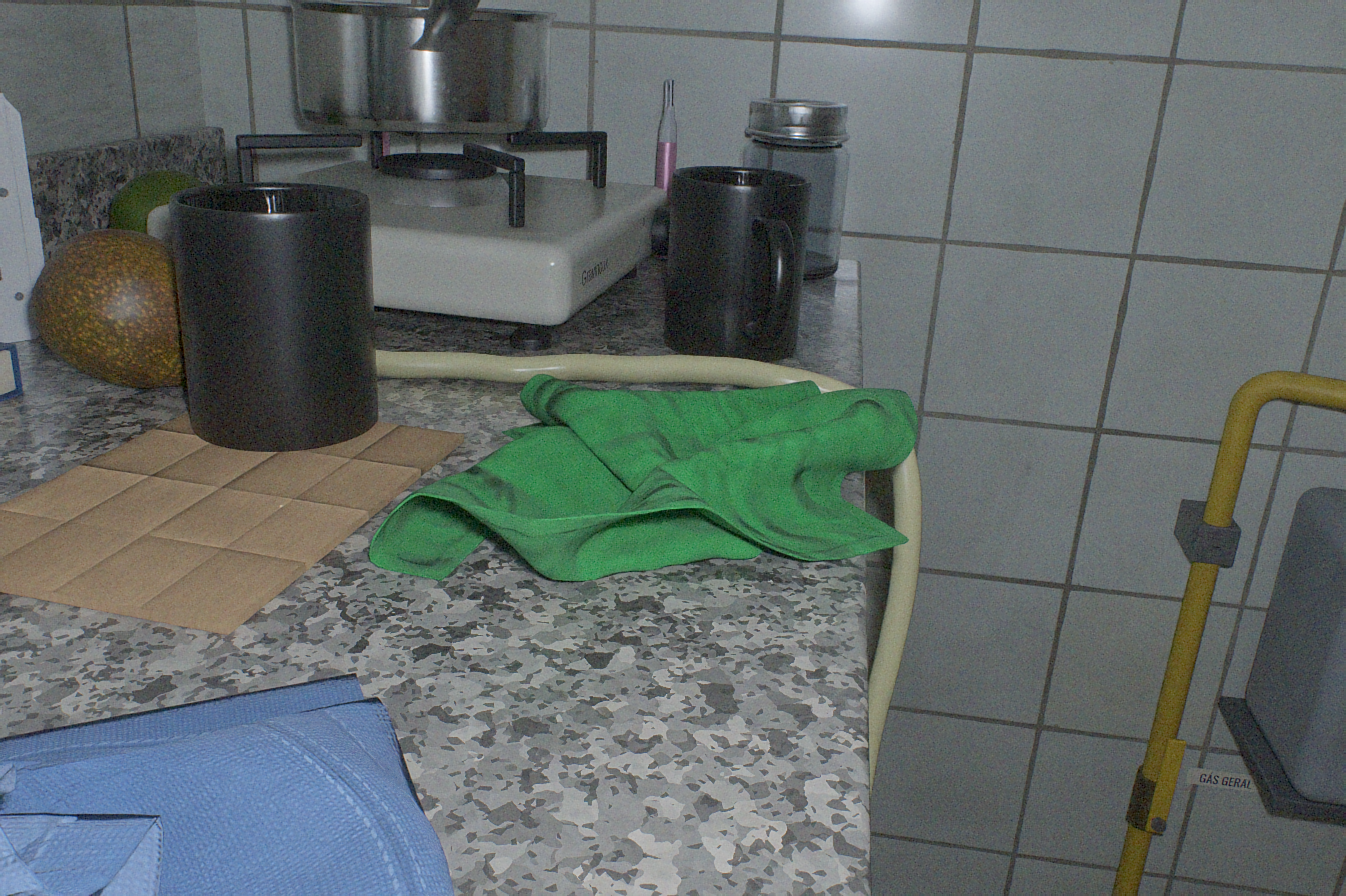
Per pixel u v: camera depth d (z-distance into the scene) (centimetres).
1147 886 111.7
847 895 25.9
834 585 40.1
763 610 38.1
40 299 51.2
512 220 64.8
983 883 114.5
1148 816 100.2
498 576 39.4
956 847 113.5
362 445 48.9
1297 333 91.6
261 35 96.1
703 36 90.7
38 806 22.3
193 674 32.8
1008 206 91.6
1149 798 101.6
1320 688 86.3
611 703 32.6
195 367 47.3
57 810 22.5
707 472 41.6
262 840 22.7
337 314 47.1
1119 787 108.3
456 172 71.1
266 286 45.1
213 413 47.4
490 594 38.1
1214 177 88.5
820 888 26.1
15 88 76.4
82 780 23.0
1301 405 93.5
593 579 39.2
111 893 17.8
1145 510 98.6
